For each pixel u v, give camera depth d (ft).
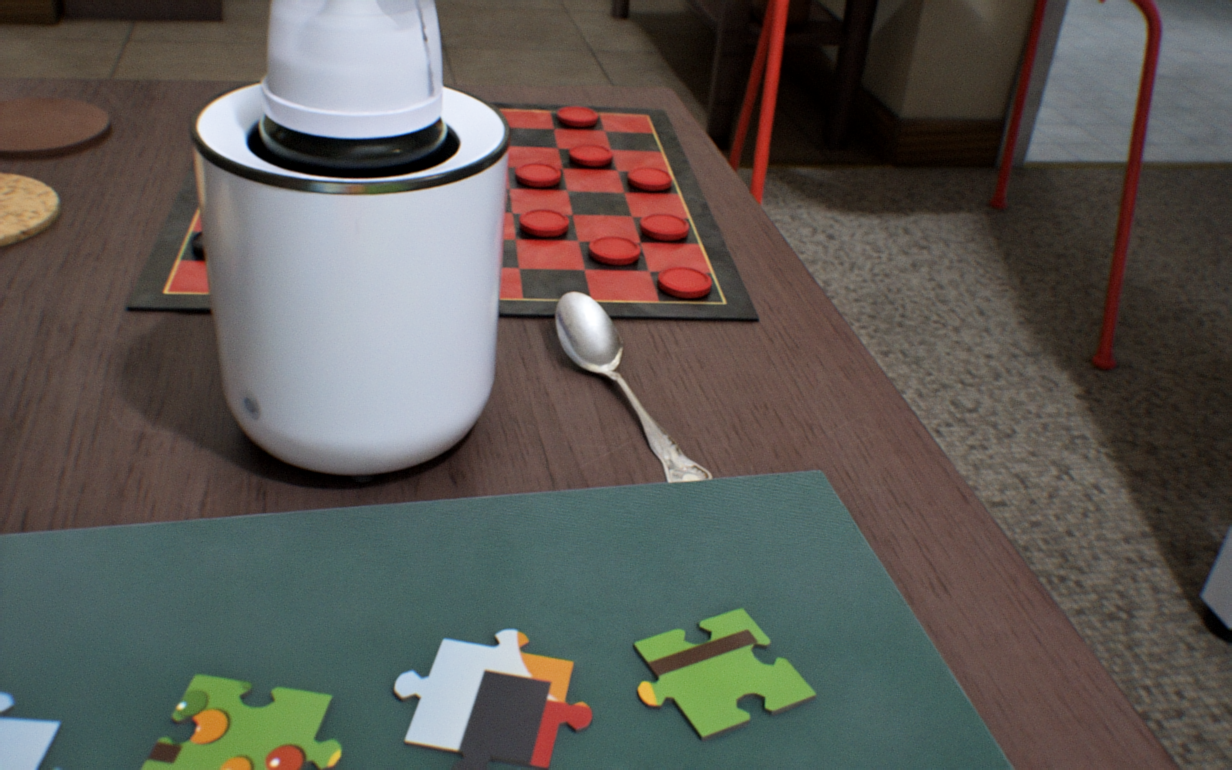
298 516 1.497
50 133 2.497
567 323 1.934
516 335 1.977
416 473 1.636
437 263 1.445
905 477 1.724
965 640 1.444
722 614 1.398
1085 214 6.495
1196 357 5.202
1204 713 3.389
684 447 1.742
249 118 1.539
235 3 8.565
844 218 6.177
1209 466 4.476
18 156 2.415
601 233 2.323
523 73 7.757
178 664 1.274
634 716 1.265
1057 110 8.024
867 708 1.302
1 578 1.361
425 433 1.564
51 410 1.690
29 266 2.040
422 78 1.437
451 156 1.599
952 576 1.544
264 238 1.395
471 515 1.527
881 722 1.286
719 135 6.818
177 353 1.845
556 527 1.521
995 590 1.527
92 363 1.801
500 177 1.496
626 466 1.690
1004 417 4.651
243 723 1.205
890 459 1.759
